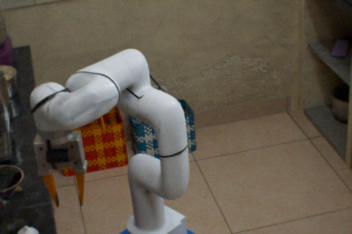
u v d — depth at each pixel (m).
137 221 1.749
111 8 3.316
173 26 3.437
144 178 1.645
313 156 3.425
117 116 3.547
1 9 3.181
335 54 3.414
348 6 2.896
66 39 3.338
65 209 3.196
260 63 3.654
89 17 3.312
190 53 3.531
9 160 1.932
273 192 3.190
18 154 2.053
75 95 1.374
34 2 3.203
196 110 3.702
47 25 3.282
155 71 3.534
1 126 2.084
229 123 3.771
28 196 1.859
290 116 3.786
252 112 3.779
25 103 2.339
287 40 3.626
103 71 1.467
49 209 1.800
